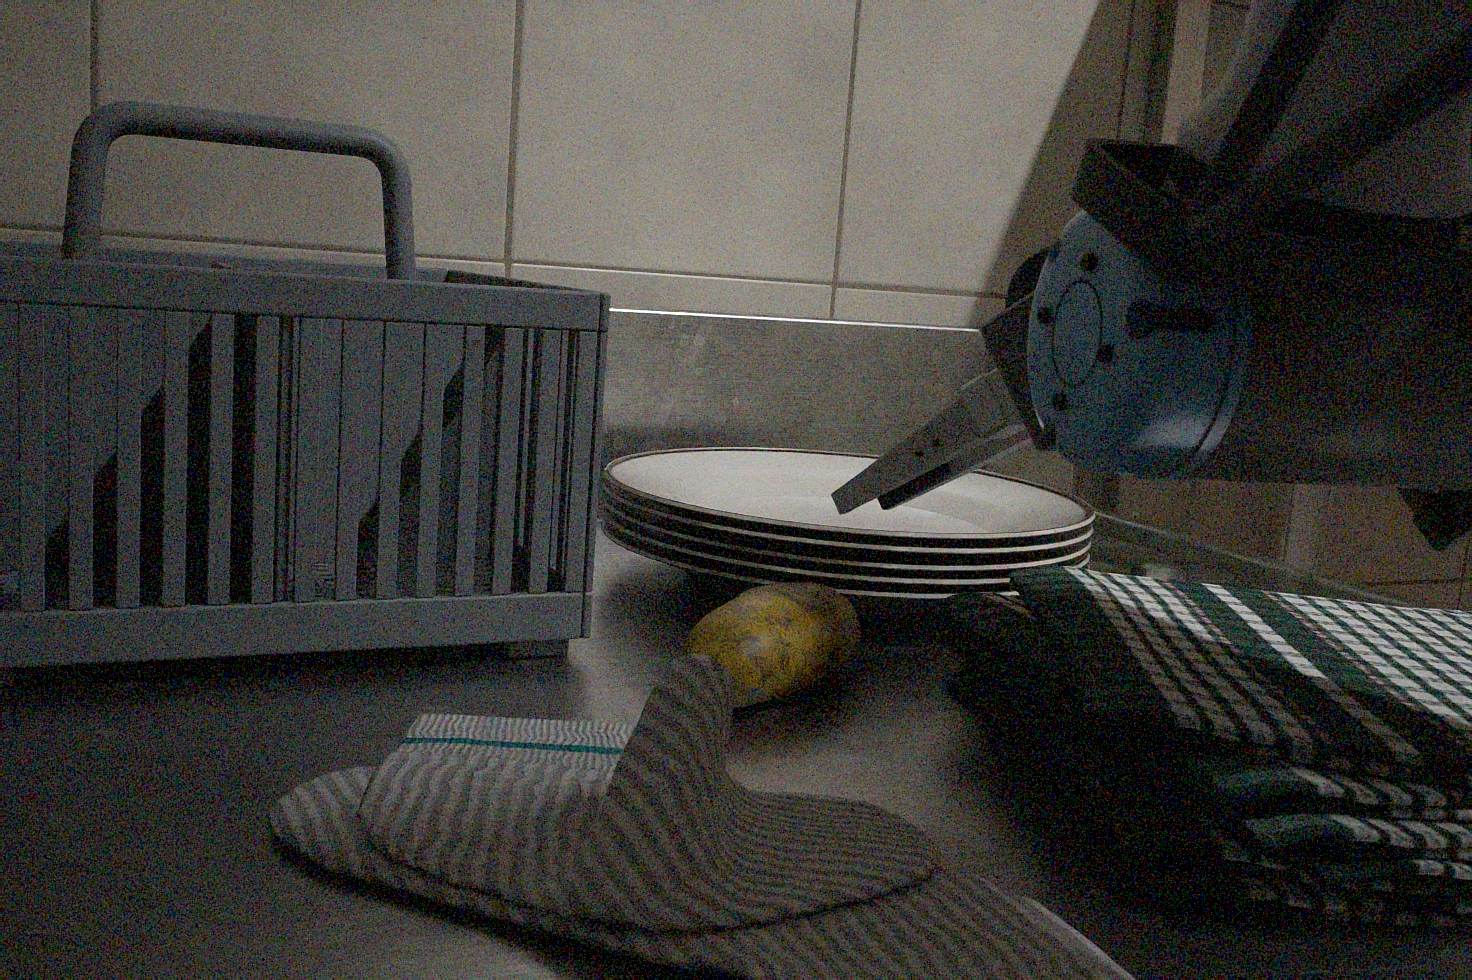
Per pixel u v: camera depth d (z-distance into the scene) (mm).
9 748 397
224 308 448
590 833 325
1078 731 434
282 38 688
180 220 682
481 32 728
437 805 358
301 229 707
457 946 305
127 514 447
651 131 777
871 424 852
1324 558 1066
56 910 308
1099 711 367
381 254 726
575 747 417
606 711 468
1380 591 703
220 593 463
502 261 754
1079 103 896
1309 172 227
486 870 324
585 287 776
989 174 877
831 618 497
